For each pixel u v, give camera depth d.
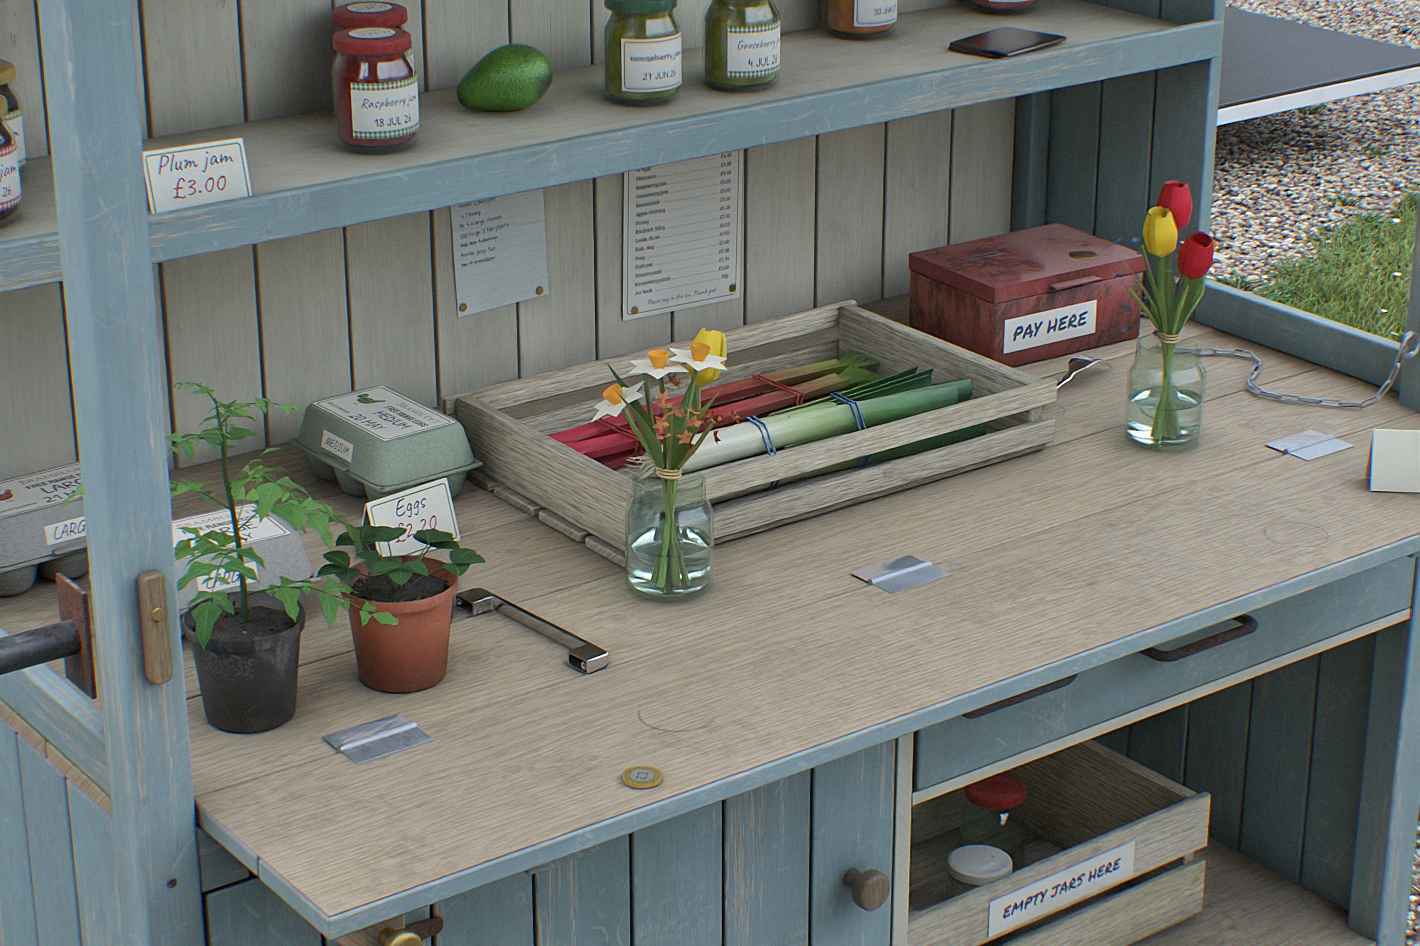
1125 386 2.711
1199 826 2.838
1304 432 2.586
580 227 2.703
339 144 2.371
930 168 2.960
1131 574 2.281
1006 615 2.205
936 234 2.994
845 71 2.623
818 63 2.654
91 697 1.883
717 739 2.003
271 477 2.486
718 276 2.825
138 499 1.803
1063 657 2.133
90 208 1.720
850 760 2.287
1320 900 2.925
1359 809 2.824
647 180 2.732
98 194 1.720
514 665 2.120
